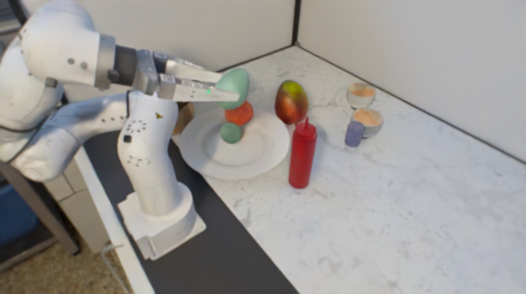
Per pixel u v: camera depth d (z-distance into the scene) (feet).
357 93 3.370
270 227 2.245
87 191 3.889
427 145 2.896
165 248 2.081
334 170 2.662
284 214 2.328
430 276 1.978
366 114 3.007
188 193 2.170
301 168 2.330
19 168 1.759
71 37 1.296
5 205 4.533
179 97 1.506
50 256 4.698
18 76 1.394
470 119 2.971
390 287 1.927
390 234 2.202
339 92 3.566
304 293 1.900
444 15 2.785
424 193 2.476
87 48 1.317
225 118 3.039
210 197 2.451
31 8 2.462
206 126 2.944
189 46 3.514
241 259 2.067
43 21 1.282
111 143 2.923
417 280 1.959
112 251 4.761
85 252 4.747
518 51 2.462
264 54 4.283
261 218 2.302
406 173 2.635
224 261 2.057
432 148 2.866
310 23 4.126
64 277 4.459
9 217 4.379
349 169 2.670
